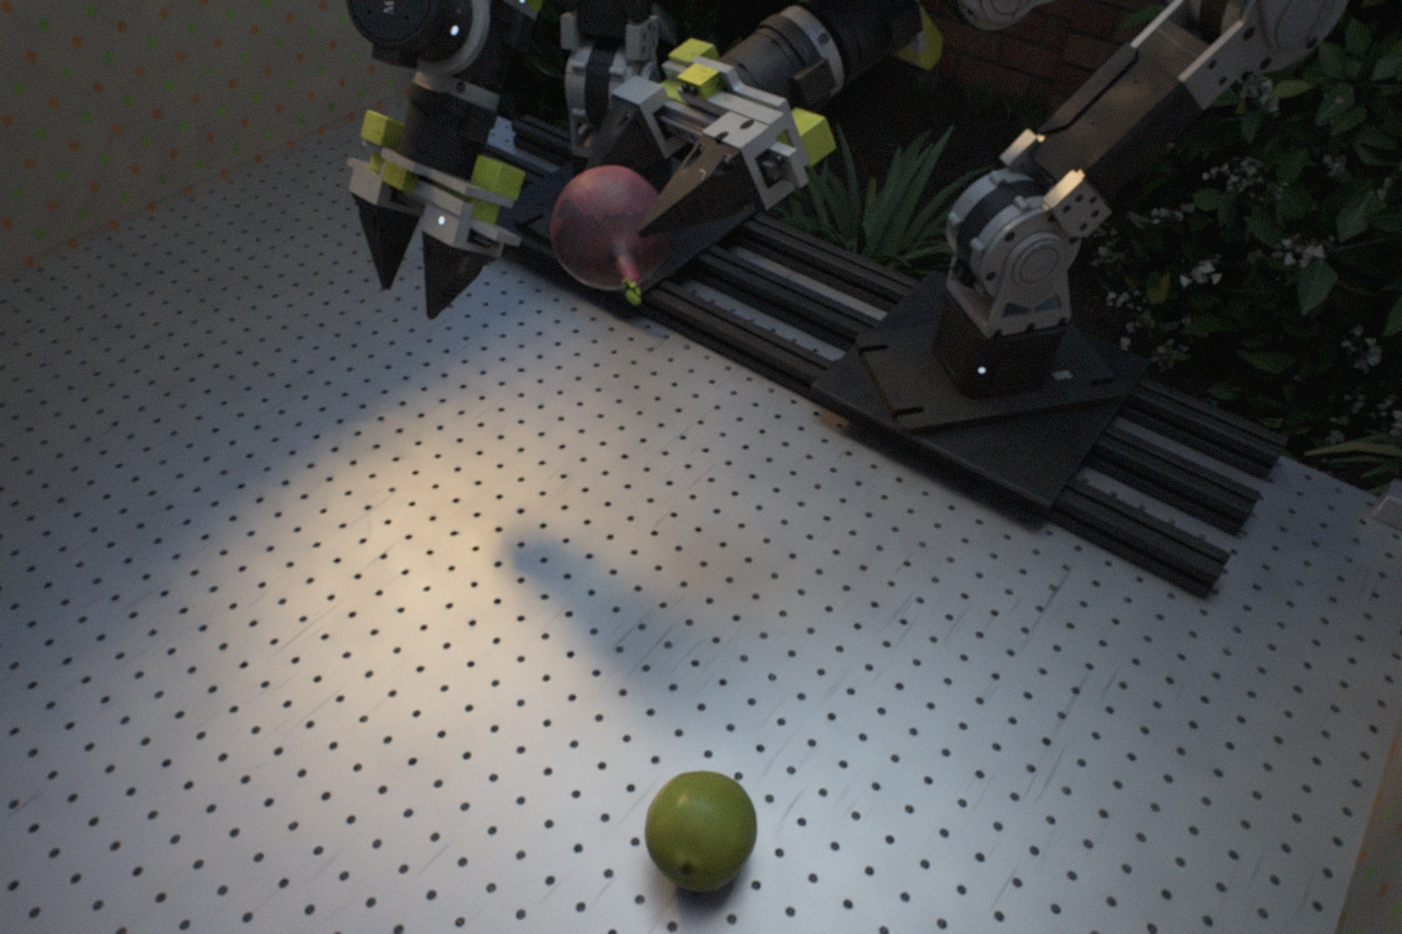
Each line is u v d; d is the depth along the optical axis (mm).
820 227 2091
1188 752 661
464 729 662
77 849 601
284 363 920
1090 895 593
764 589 748
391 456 839
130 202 1071
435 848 605
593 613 730
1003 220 724
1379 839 594
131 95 1020
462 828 614
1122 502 777
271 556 761
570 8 877
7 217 979
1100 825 624
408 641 709
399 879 592
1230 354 1956
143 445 842
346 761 644
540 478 824
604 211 550
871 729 668
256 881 589
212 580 744
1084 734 668
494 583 747
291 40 1134
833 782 641
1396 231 1424
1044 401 835
